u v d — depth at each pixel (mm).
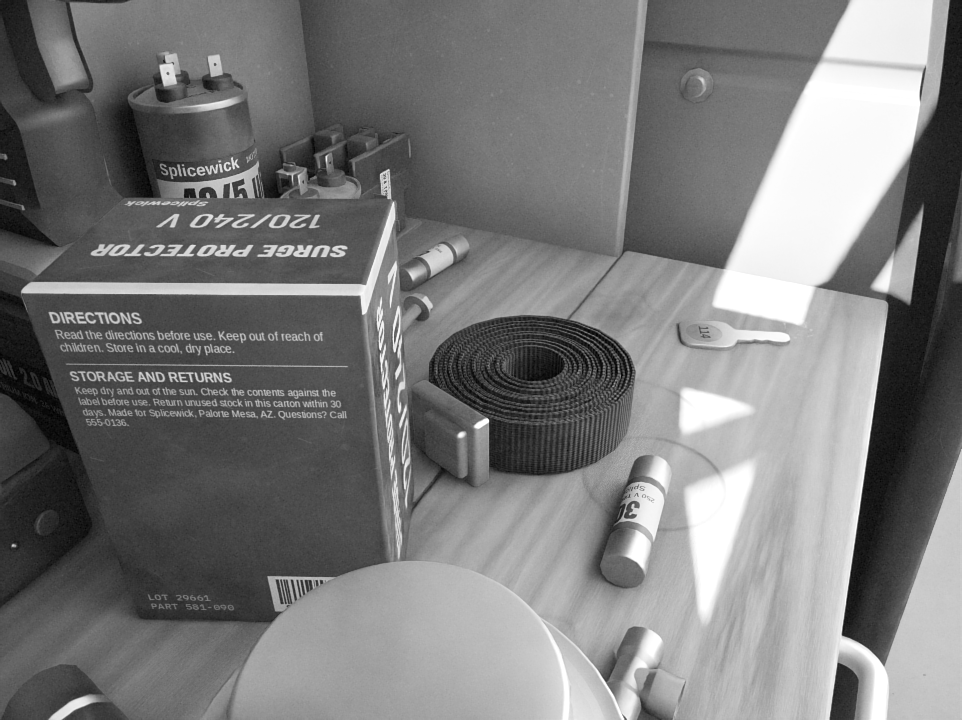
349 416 191
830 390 335
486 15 414
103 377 187
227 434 195
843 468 293
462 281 424
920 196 408
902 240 417
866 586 489
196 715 210
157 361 184
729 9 398
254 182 375
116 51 361
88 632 232
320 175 371
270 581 224
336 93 482
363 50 458
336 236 198
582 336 329
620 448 303
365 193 427
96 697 195
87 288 175
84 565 254
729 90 417
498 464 290
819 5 379
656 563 254
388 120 474
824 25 382
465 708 105
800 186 424
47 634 232
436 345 368
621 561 239
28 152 260
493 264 441
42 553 242
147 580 225
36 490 235
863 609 497
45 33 245
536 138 436
